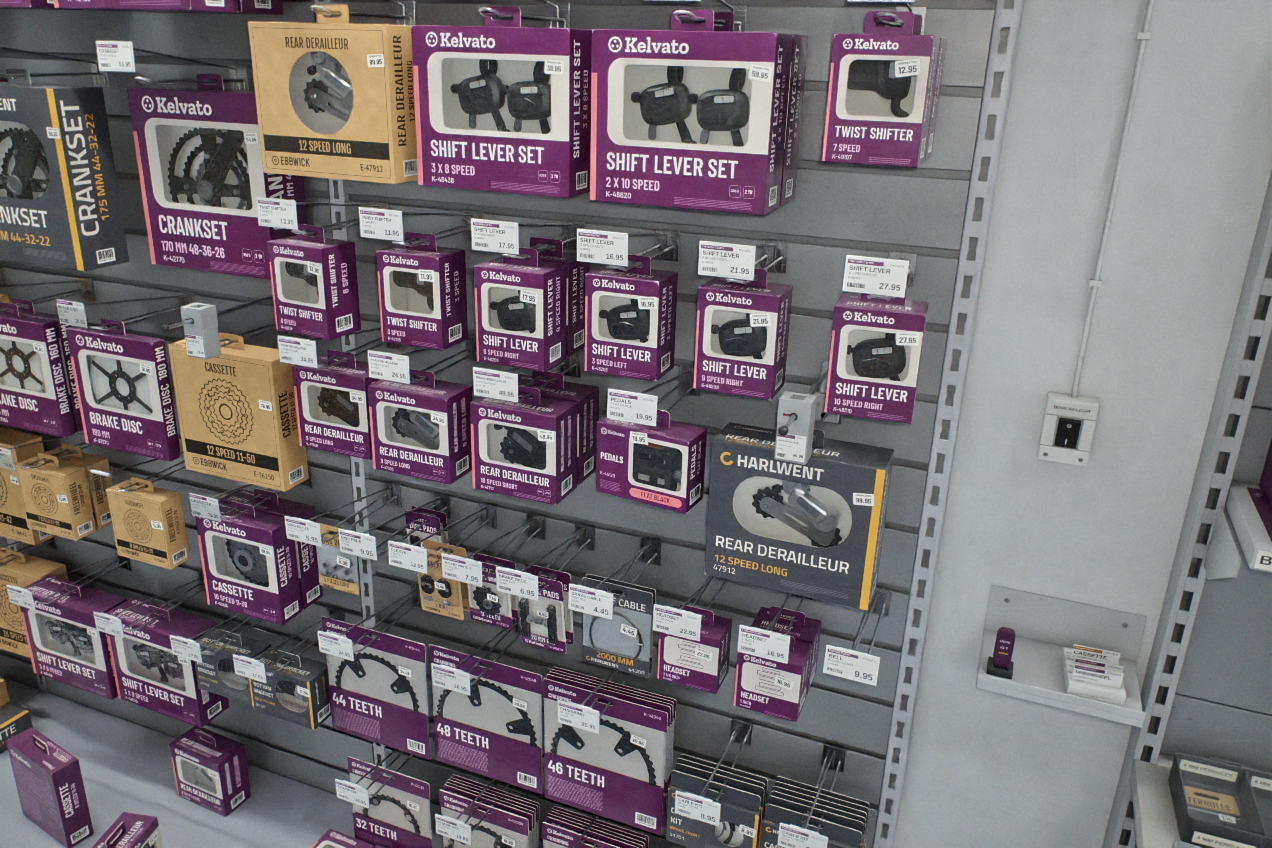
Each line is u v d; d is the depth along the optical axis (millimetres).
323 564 1648
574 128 1217
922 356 1321
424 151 1292
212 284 1767
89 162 1577
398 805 1814
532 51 1191
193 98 1516
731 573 1330
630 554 1604
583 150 1251
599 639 1514
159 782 2105
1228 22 1135
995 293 1327
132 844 1764
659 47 1129
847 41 1051
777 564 1299
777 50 1088
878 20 1046
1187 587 1291
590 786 1606
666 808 1591
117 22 1663
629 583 1470
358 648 1718
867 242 1313
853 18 1222
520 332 1318
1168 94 1180
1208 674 1345
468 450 1483
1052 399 1309
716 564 1335
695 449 1299
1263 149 1161
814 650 1408
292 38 1303
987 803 1576
